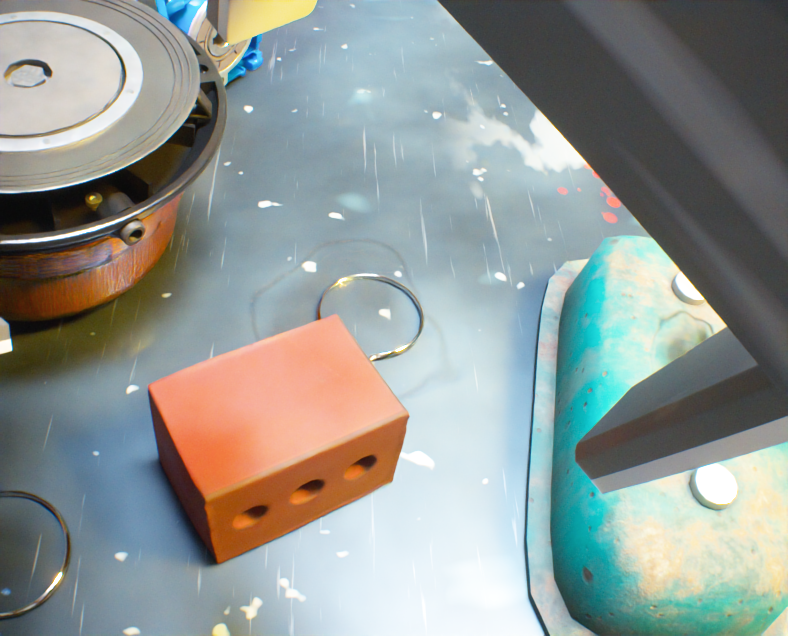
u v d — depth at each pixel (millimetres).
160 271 345
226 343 325
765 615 243
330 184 408
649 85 56
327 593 259
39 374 295
